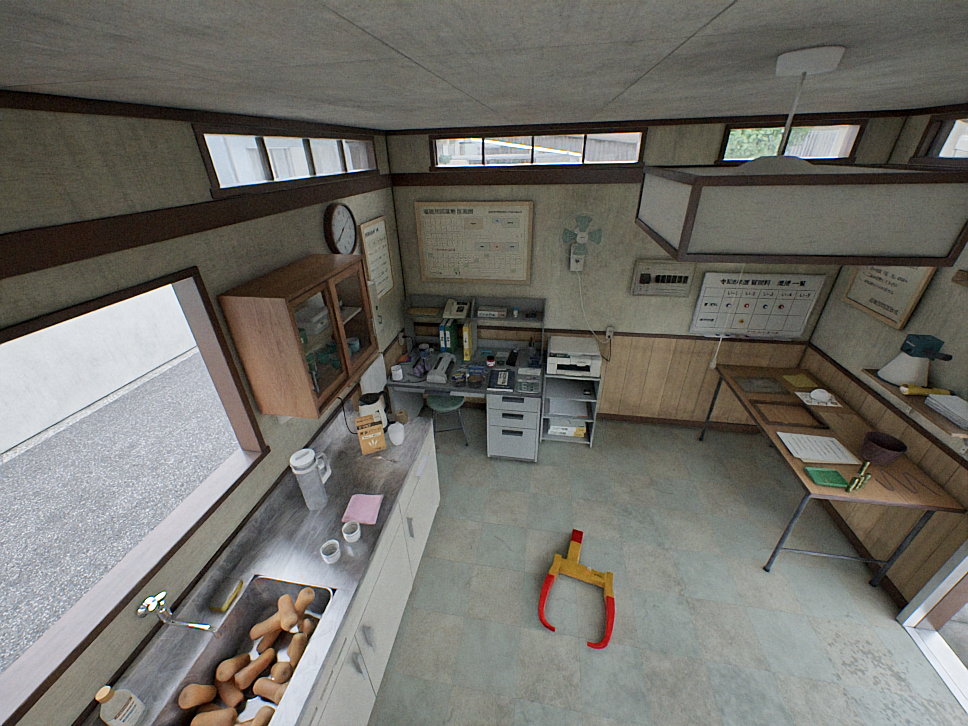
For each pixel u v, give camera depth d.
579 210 2.732
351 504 1.756
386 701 1.763
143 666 1.174
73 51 0.557
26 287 0.886
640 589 2.178
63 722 1.010
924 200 0.603
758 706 1.713
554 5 0.432
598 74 0.853
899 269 2.158
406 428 2.260
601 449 3.193
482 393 2.779
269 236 1.649
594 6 0.439
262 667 1.330
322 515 1.730
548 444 3.263
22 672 0.974
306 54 0.611
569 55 0.669
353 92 1.003
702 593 2.150
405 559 2.002
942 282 1.942
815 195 0.624
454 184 2.789
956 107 1.918
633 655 1.897
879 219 0.625
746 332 2.920
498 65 0.732
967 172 0.573
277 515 1.737
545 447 3.232
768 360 3.007
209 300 1.363
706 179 0.635
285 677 1.258
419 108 1.417
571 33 0.541
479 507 2.706
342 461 2.031
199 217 1.305
